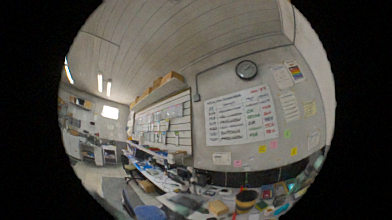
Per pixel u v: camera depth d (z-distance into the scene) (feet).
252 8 1.492
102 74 4.052
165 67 5.106
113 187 2.477
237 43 3.413
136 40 2.842
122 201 0.865
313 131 0.941
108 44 2.262
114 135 8.263
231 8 1.781
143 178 5.731
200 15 2.246
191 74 4.768
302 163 0.887
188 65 5.044
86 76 3.239
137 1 1.037
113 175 4.132
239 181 2.106
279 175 1.345
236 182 2.149
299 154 1.136
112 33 1.843
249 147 2.370
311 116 1.124
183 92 4.682
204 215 0.947
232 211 0.928
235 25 2.532
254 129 2.423
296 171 0.934
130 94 7.899
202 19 2.420
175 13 2.068
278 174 1.386
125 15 1.388
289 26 1.108
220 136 3.054
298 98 1.604
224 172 2.539
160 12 1.889
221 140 2.991
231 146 2.739
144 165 4.267
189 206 0.743
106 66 3.568
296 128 1.500
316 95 0.997
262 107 2.417
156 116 5.693
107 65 3.535
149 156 5.504
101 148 5.738
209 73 4.059
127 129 9.505
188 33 3.075
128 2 0.866
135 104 7.097
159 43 3.380
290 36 1.500
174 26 2.653
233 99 3.105
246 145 2.450
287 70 1.946
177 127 4.338
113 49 2.721
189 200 0.842
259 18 1.829
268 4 0.925
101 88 5.491
